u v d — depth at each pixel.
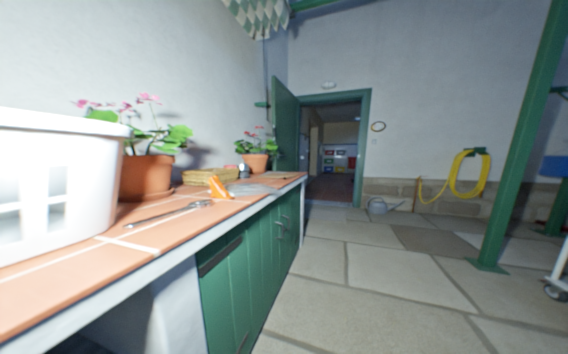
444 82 1.972
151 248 0.262
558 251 1.397
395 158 2.285
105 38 0.603
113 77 0.631
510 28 1.730
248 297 0.608
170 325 0.313
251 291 0.627
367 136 2.333
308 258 1.313
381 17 2.024
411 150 2.210
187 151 0.955
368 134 2.324
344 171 7.361
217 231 0.388
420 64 2.004
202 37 0.998
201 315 0.387
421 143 2.161
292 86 2.498
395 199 2.397
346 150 7.288
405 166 2.268
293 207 1.133
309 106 4.112
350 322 0.811
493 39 1.782
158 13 0.762
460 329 0.778
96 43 0.582
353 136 7.089
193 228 0.334
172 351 0.321
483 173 1.986
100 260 0.233
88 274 0.206
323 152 6.357
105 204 0.304
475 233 1.727
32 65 0.467
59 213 0.411
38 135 0.215
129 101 0.683
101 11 0.589
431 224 1.944
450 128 2.042
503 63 1.796
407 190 2.323
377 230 1.795
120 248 0.263
